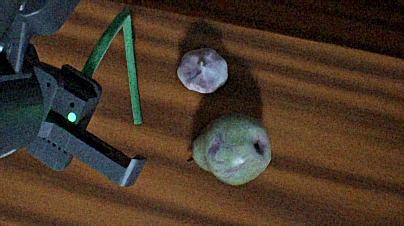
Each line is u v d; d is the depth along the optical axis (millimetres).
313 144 540
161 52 583
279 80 571
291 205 512
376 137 545
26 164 524
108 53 581
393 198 517
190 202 511
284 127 548
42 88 254
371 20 946
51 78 252
